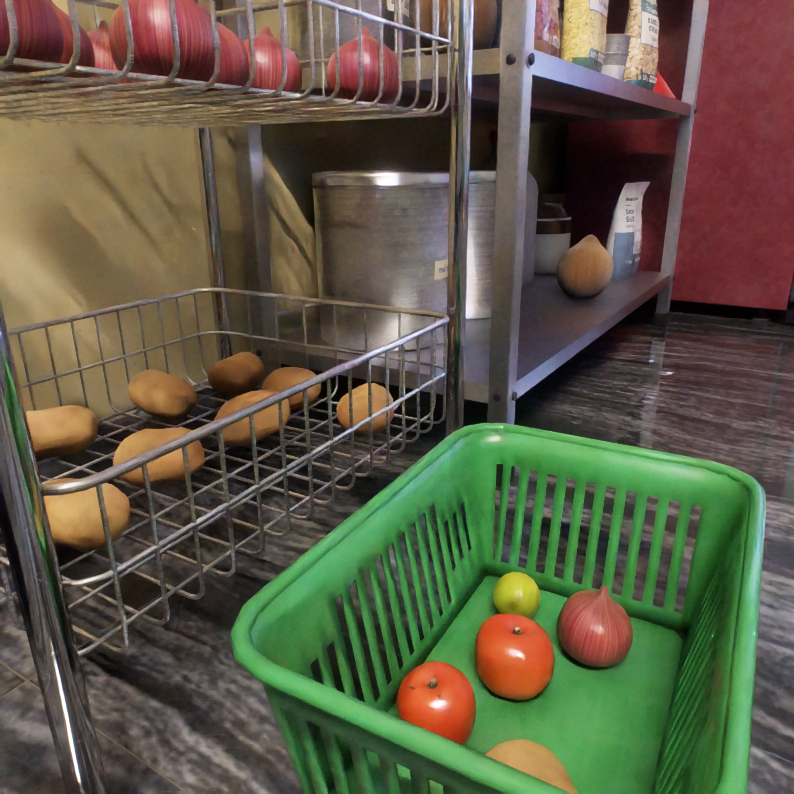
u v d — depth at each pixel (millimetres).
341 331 878
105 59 459
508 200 660
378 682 440
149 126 729
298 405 660
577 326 994
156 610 559
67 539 420
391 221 811
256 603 345
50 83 323
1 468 271
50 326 672
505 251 678
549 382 1120
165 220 767
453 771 257
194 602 569
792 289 1449
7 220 619
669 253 1425
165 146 750
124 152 708
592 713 444
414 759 282
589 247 1150
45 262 656
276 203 916
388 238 818
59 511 420
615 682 470
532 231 1278
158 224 760
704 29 1284
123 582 597
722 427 925
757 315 1529
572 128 1585
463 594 552
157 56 347
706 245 1504
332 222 835
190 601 570
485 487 581
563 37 883
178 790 398
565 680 473
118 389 752
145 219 744
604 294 1227
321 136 972
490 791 265
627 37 1041
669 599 522
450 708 403
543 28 748
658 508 518
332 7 404
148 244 753
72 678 313
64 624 305
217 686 477
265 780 404
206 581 597
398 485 470
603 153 1564
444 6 713
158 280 773
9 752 425
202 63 360
